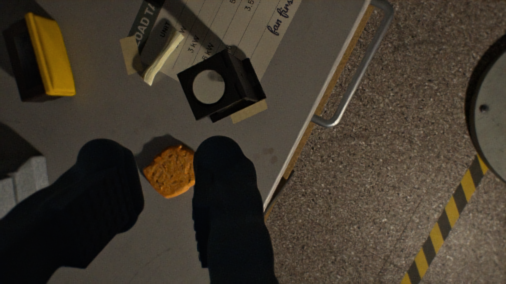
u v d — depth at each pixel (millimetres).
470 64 1053
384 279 1143
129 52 346
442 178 1088
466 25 1049
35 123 375
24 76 341
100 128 359
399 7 1086
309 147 1171
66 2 359
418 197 1106
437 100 1078
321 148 1162
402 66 1094
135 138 351
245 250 83
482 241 1075
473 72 1053
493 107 1005
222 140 122
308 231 1188
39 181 364
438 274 1107
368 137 1128
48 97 351
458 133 1071
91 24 354
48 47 335
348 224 1158
